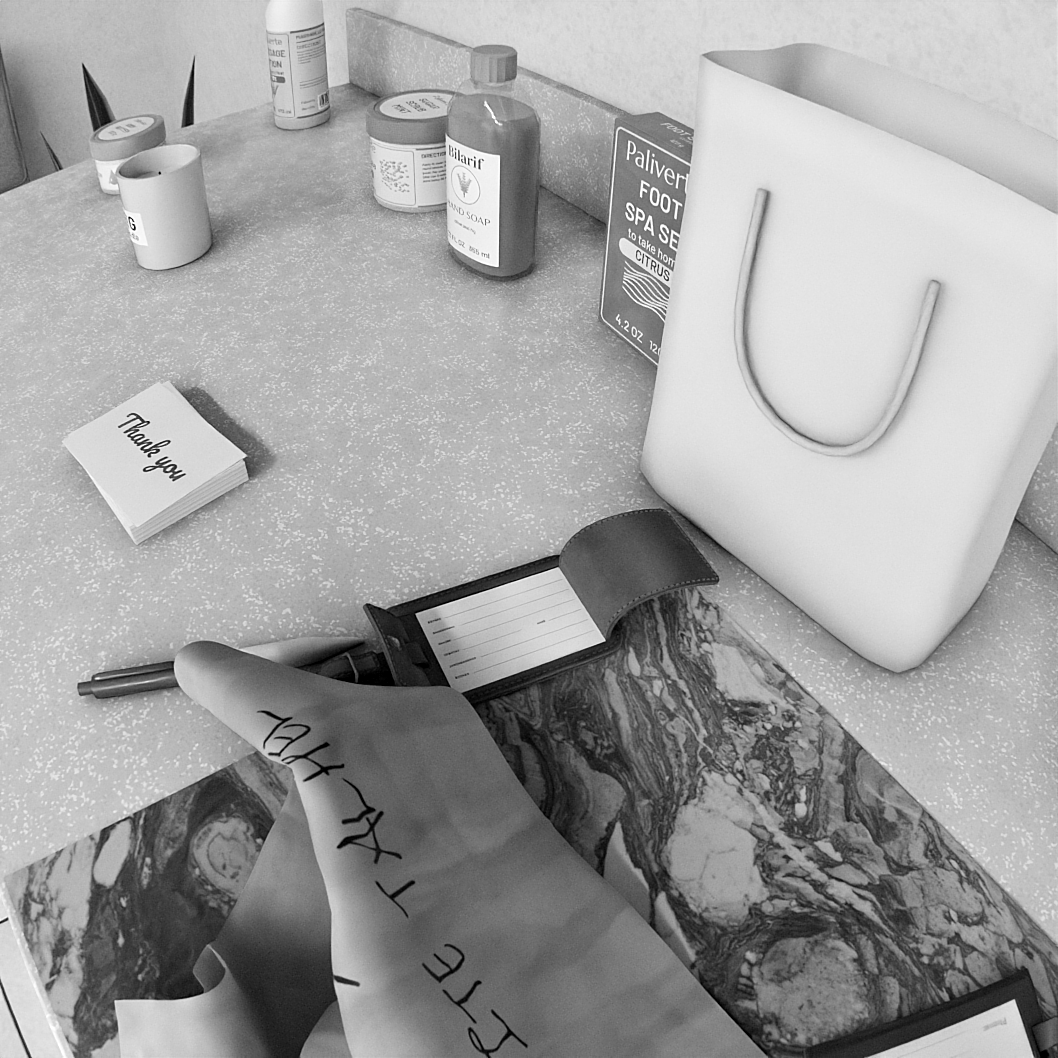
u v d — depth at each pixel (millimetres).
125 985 282
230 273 634
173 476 456
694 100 572
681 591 432
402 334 577
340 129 847
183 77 1654
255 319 589
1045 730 376
